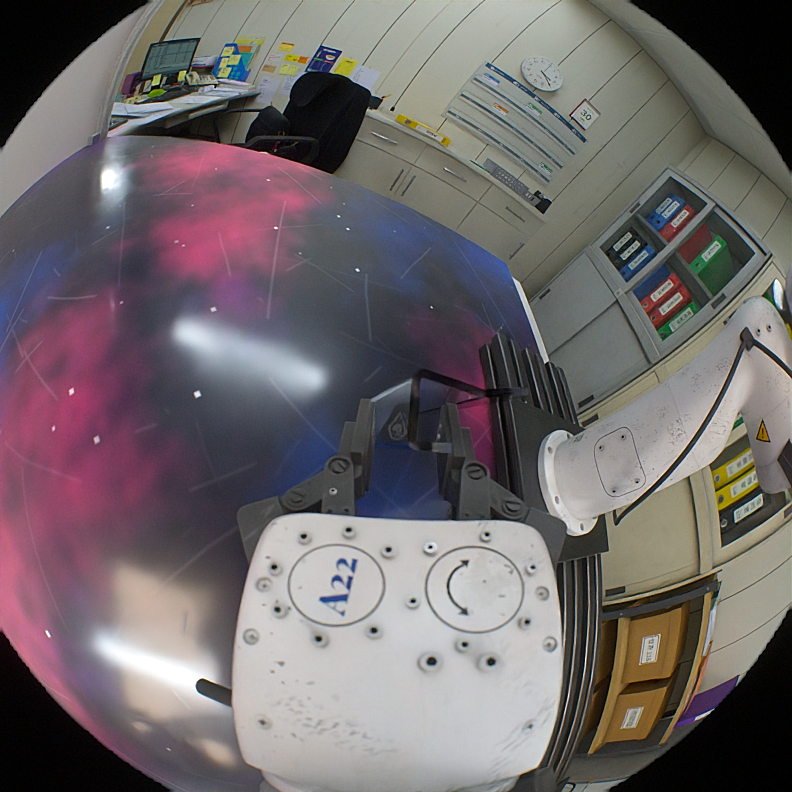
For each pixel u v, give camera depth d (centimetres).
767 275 35.7
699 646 27.1
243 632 6.0
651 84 52.6
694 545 56.7
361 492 13.6
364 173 144.7
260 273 30.4
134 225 24.6
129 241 23.4
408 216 55.2
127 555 12.9
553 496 26.5
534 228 162.4
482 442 33.5
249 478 20.5
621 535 89.9
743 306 11.2
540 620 6.3
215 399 22.0
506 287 59.4
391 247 45.3
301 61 95.0
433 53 91.8
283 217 37.3
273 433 23.1
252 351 25.6
